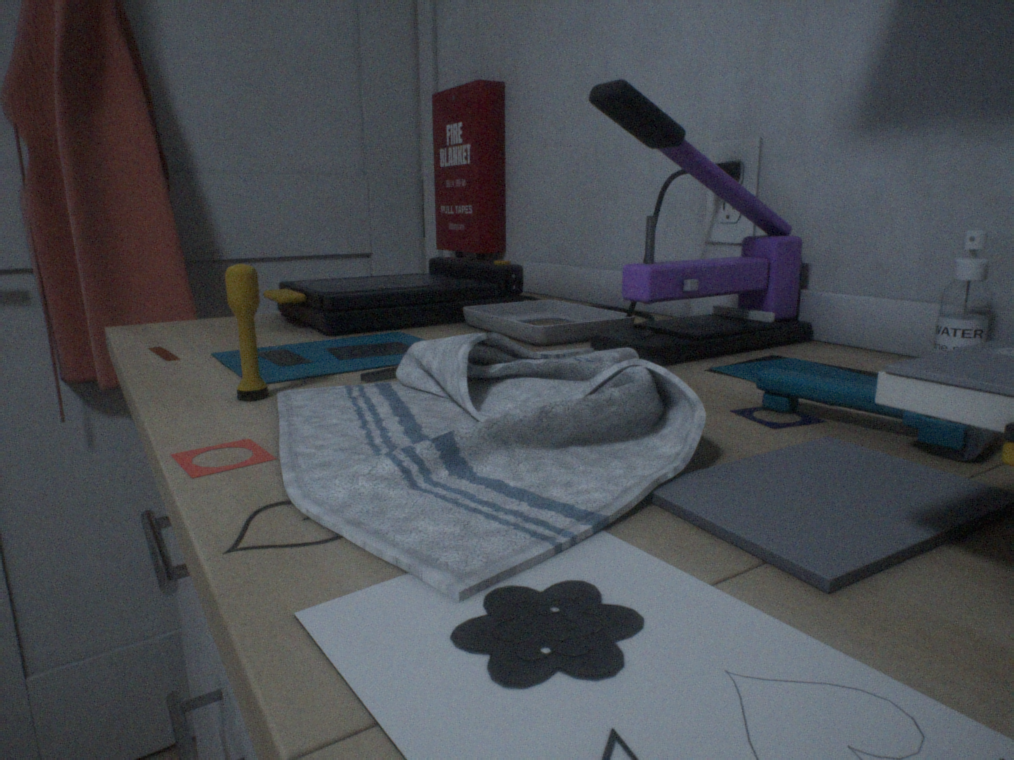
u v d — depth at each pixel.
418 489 0.328
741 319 0.690
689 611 0.233
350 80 1.323
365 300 0.764
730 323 0.667
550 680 0.200
